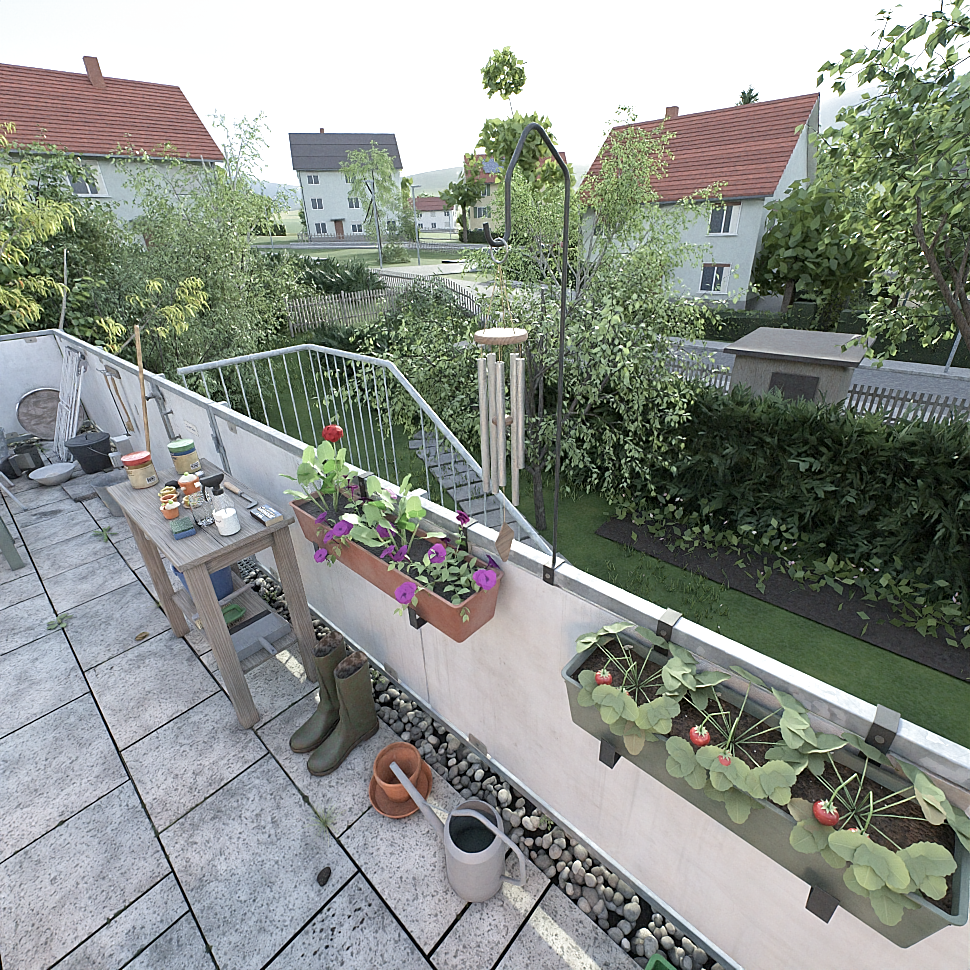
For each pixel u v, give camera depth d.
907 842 0.723
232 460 2.528
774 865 1.043
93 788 1.783
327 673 1.868
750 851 1.074
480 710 1.676
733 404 7.703
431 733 1.952
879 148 5.643
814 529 7.570
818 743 0.802
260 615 2.209
